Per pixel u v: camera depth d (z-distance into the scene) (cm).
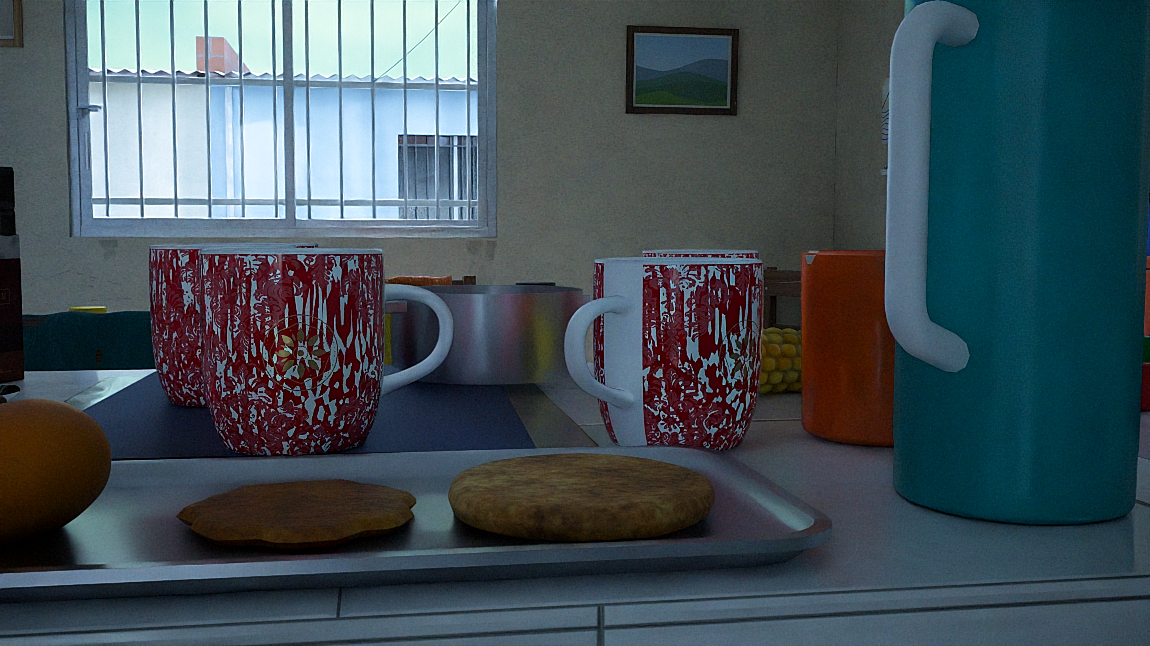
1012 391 41.2
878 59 379.4
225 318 50.6
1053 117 40.2
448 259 394.7
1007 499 41.5
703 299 53.4
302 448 51.4
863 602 34.2
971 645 34.9
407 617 31.9
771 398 73.4
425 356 76.4
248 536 37.0
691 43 401.7
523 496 39.2
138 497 44.3
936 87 42.5
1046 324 40.8
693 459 49.7
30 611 32.1
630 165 402.9
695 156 406.6
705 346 53.6
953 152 41.9
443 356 56.0
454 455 48.8
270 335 50.1
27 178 370.2
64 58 370.2
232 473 47.1
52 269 373.6
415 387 74.6
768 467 51.9
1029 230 40.6
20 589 32.2
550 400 72.1
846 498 45.9
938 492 43.1
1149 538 40.0
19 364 81.1
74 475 37.4
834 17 411.3
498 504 38.4
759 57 407.7
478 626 32.3
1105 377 41.1
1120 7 40.1
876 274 55.7
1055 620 35.3
